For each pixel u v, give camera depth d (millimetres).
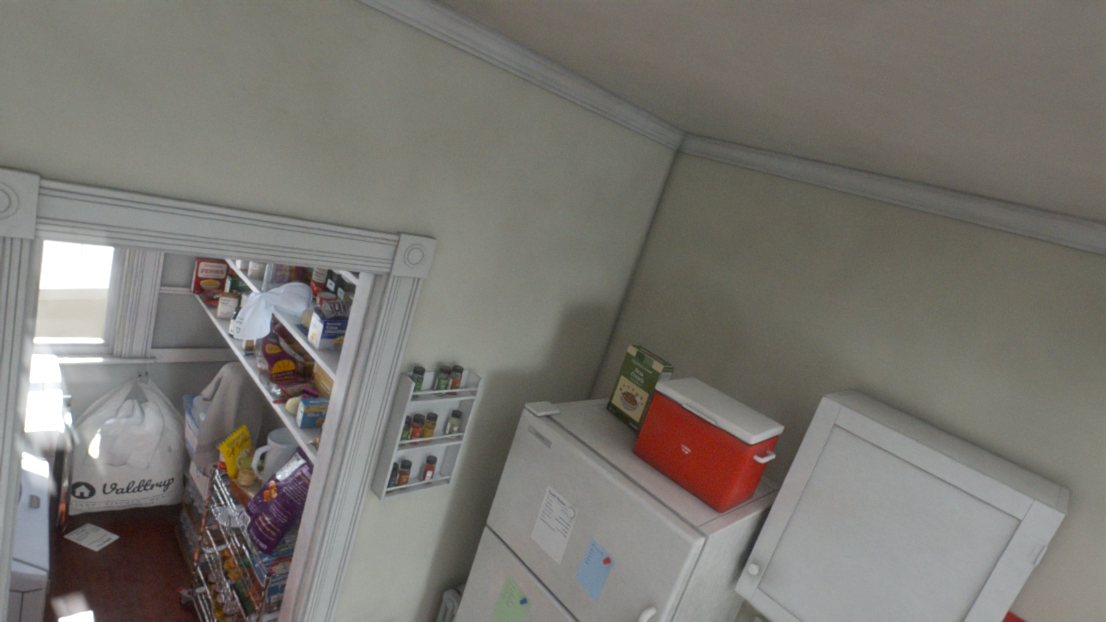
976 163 1332
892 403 1879
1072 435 1577
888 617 1588
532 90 1851
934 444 1579
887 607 1591
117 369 3007
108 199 1206
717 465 1733
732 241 2290
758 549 1839
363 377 1822
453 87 1659
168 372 3182
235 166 1358
